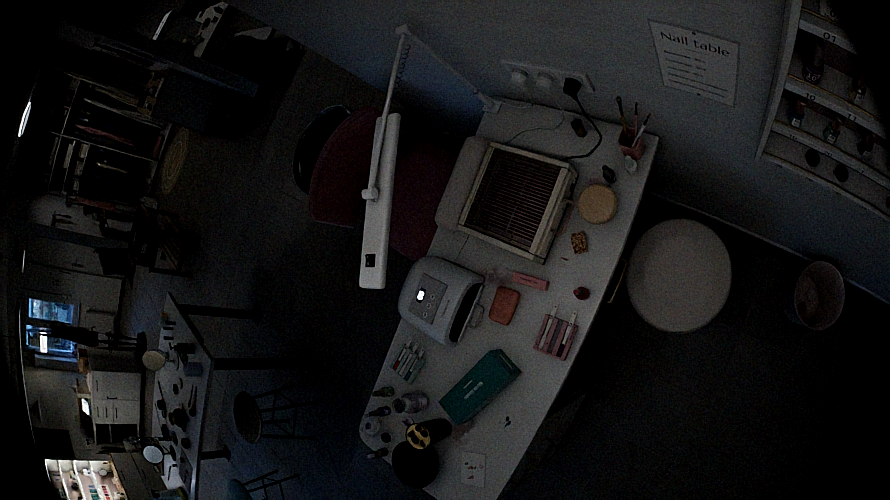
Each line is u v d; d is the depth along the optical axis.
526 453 1.080
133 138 4.858
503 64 0.947
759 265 1.325
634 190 0.954
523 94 1.137
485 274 1.140
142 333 4.597
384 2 0.828
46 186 3.512
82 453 3.421
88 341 3.653
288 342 2.693
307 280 2.663
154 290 4.410
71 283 4.559
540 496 1.654
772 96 0.422
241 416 2.185
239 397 2.209
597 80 0.834
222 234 3.429
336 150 1.503
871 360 0.919
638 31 0.566
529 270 1.075
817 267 1.034
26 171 3.385
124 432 4.265
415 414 1.189
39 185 3.490
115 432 4.293
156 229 3.334
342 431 2.330
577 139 1.052
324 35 1.191
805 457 1.025
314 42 1.297
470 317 1.132
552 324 0.998
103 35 1.992
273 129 3.217
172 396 2.186
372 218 0.772
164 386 2.279
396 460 1.127
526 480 1.706
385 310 2.278
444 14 0.804
